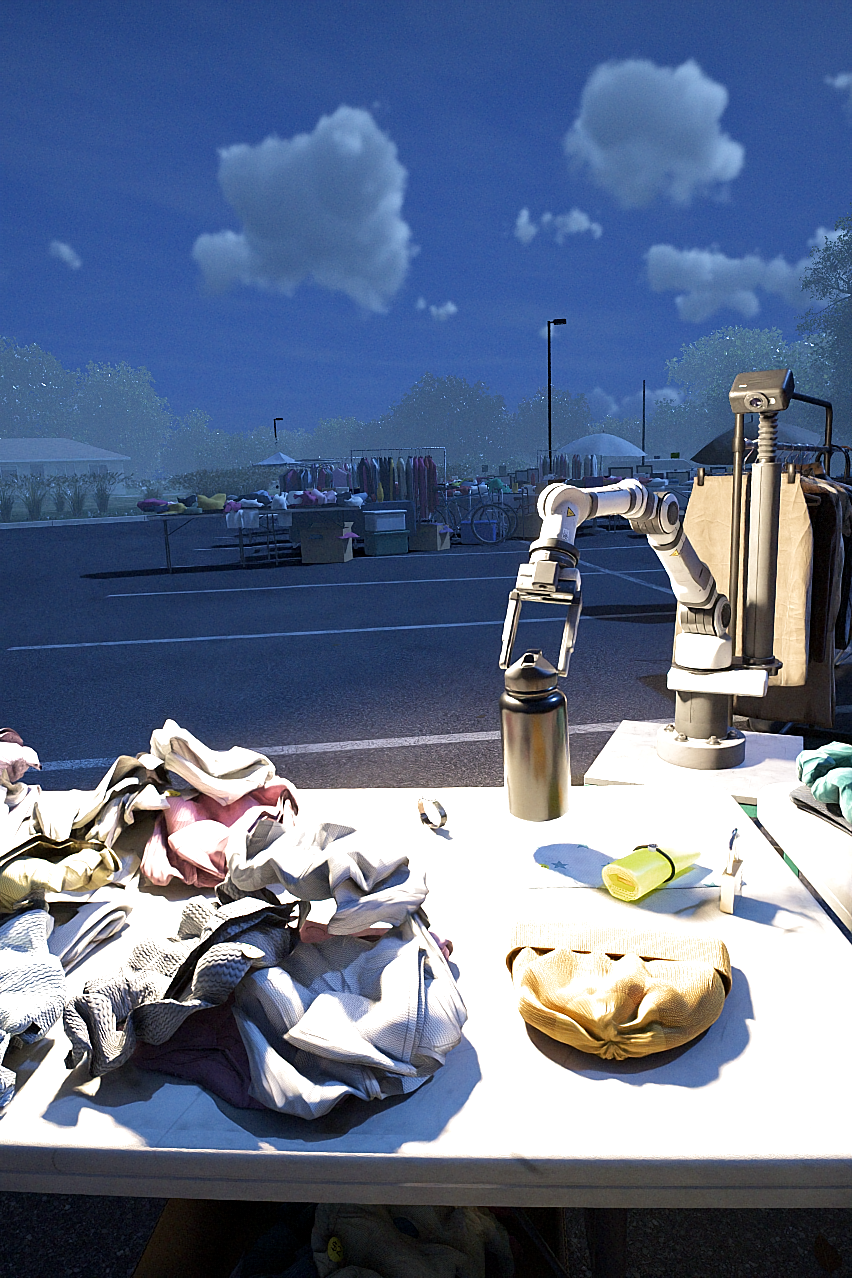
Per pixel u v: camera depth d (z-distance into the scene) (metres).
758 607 1.521
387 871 0.812
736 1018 0.752
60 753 3.472
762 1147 0.604
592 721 3.673
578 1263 1.135
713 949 0.805
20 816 1.243
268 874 0.783
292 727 3.738
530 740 1.032
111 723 3.896
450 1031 0.691
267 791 1.169
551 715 1.026
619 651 5.084
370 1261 0.924
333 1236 0.952
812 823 1.160
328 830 0.863
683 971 0.763
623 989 0.718
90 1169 0.628
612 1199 0.607
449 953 0.861
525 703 1.027
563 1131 0.629
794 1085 0.665
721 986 0.754
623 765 1.565
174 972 0.766
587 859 1.077
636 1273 1.116
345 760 3.272
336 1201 0.622
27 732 3.792
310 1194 0.621
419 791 1.336
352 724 3.754
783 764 1.538
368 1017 0.683
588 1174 0.603
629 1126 0.631
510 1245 0.957
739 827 1.157
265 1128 0.641
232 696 4.322
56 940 0.871
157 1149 0.625
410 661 5.008
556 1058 0.710
